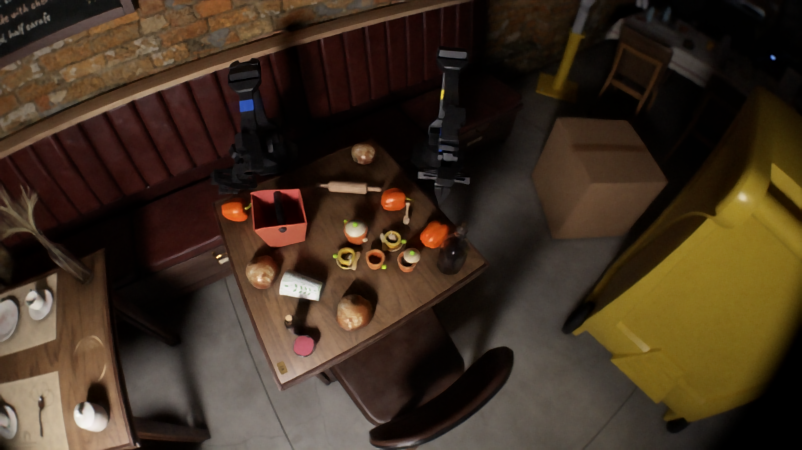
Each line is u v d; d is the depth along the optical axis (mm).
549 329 1415
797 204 419
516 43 2985
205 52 1513
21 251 1296
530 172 2185
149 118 1392
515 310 1510
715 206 563
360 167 1280
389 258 994
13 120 1130
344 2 1729
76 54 1176
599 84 2971
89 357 728
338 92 1843
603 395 1127
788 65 2342
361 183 1168
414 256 933
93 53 1224
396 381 952
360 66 1832
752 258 556
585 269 1627
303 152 1764
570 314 1455
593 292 1445
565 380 1220
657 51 1922
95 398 641
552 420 1096
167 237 1380
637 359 985
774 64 2550
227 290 1652
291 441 1118
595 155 1574
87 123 1243
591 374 1215
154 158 1482
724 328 653
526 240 1803
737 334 606
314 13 1691
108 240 1359
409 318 857
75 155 1272
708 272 695
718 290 668
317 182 1232
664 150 2256
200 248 1370
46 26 1007
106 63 1285
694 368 771
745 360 568
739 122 737
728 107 1563
